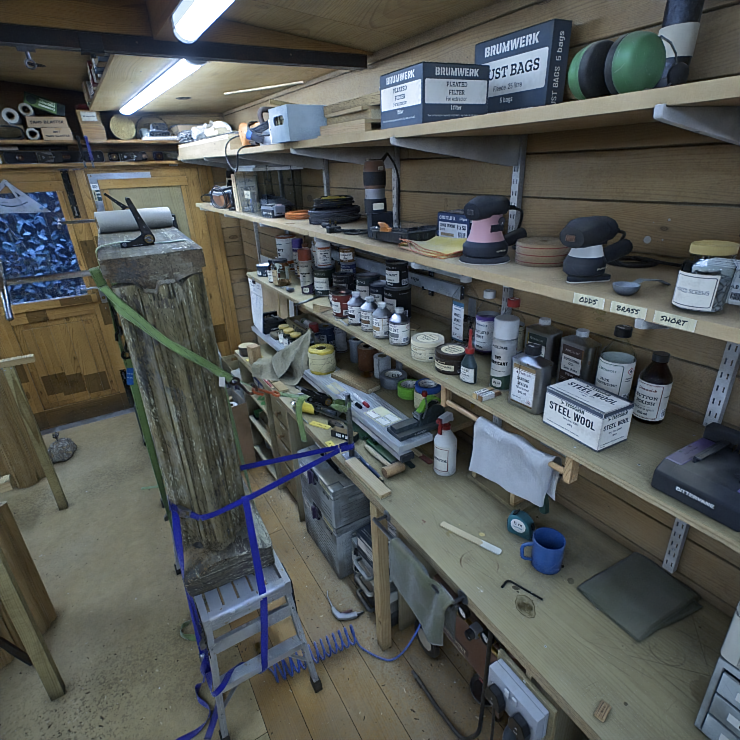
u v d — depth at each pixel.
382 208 1.532
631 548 1.365
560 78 1.141
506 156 1.318
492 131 1.046
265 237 3.437
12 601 1.612
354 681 1.823
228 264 3.972
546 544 1.350
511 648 1.128
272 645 1.971
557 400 1.069
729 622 1.156
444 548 1.397
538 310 1.438
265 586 1.630
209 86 2.270
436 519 1.509
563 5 1.154
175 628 2.064
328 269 2.224
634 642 1.115
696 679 1.037
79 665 1.936
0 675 1.919
